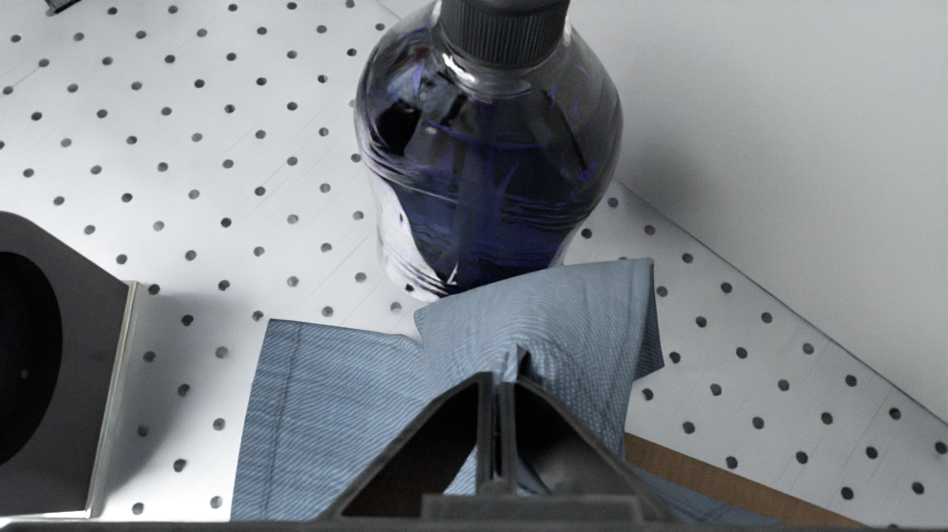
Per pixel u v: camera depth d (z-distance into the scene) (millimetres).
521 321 149
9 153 372
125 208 364
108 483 317
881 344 328
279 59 400
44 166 371
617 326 172
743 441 334
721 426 336
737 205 323
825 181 273
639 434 334
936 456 336
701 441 334
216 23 407
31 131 378
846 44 222
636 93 312
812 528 64
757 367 347
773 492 323
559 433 121
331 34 407
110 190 367
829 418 343
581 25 303
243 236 361
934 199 244
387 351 330
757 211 317
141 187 369
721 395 342
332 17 411
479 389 130
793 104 255
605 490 113
